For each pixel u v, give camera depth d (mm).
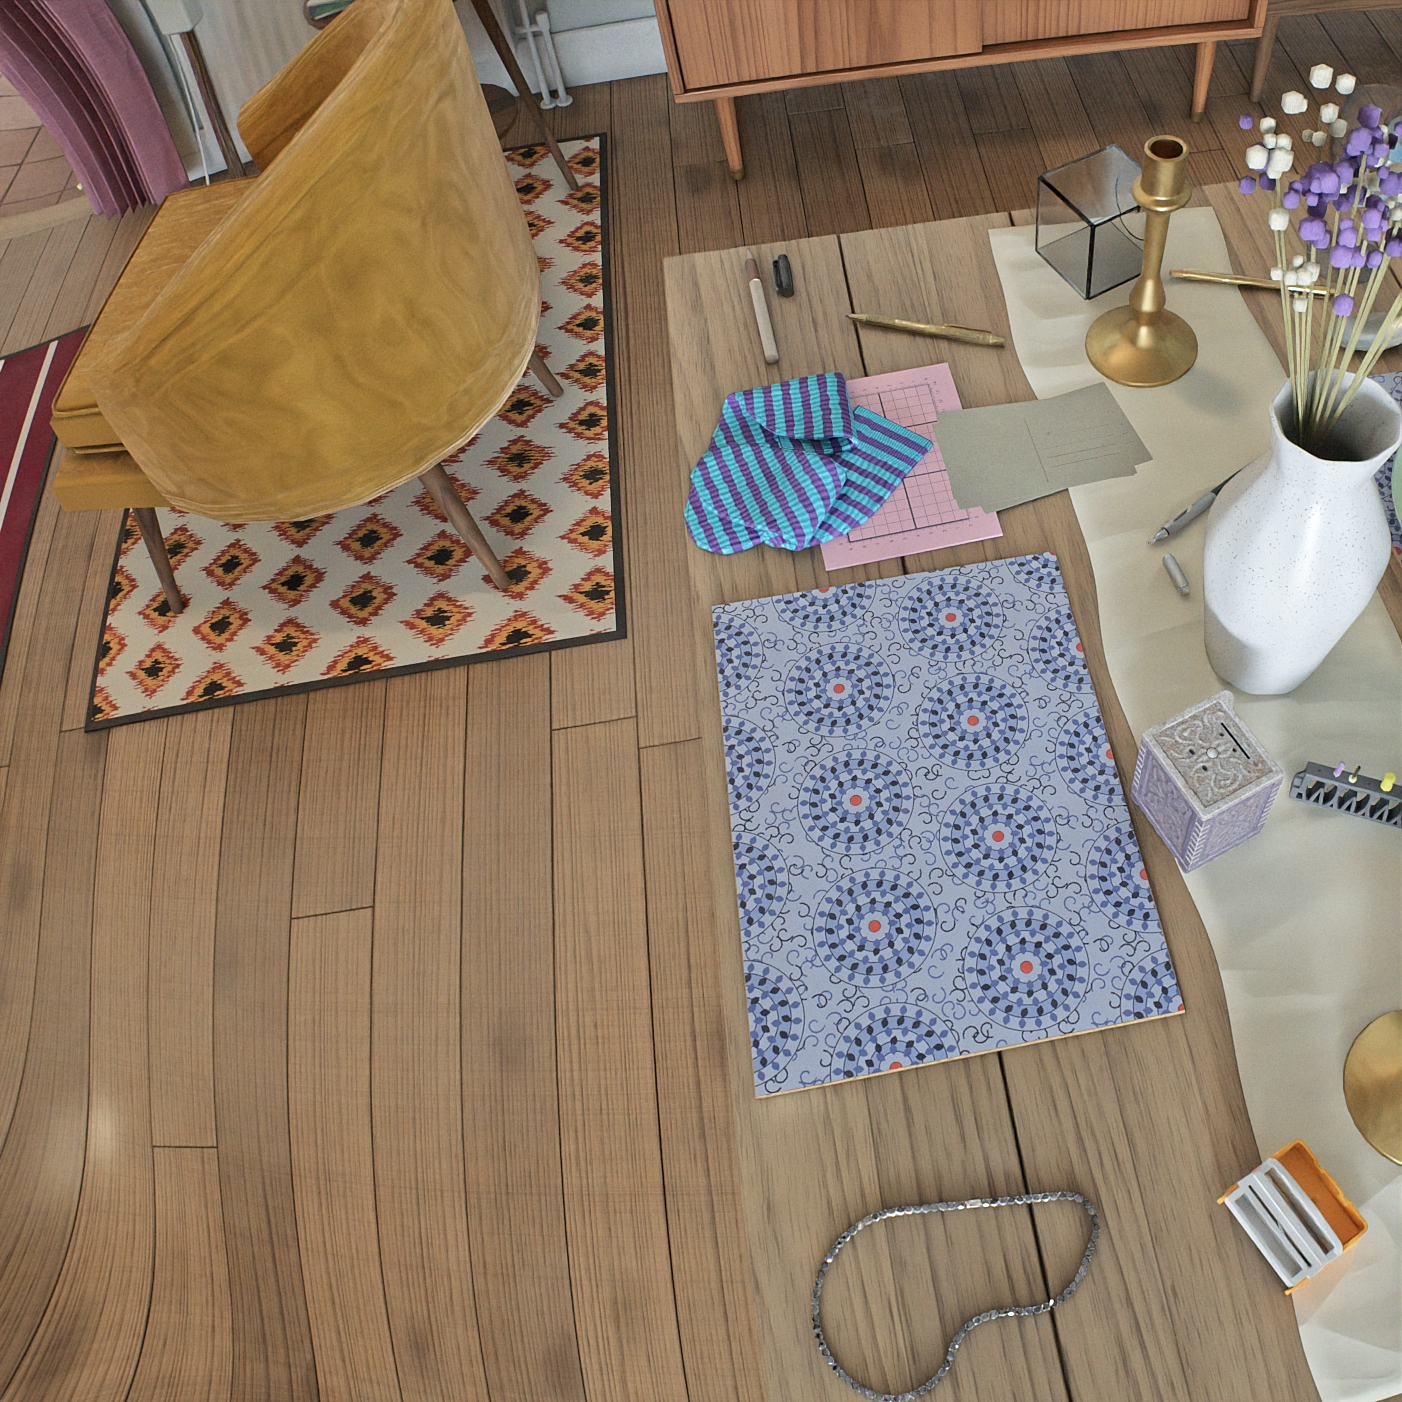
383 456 1469
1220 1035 720
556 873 1564
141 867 1557
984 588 888
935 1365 627
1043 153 2344
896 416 980
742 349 1024
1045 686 843
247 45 2088
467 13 2199
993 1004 726
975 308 1049
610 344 2065
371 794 1623
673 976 1493
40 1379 1206
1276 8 2252
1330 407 667
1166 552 908
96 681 1710
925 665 853
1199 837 723
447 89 1324
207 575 1813
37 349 2129
